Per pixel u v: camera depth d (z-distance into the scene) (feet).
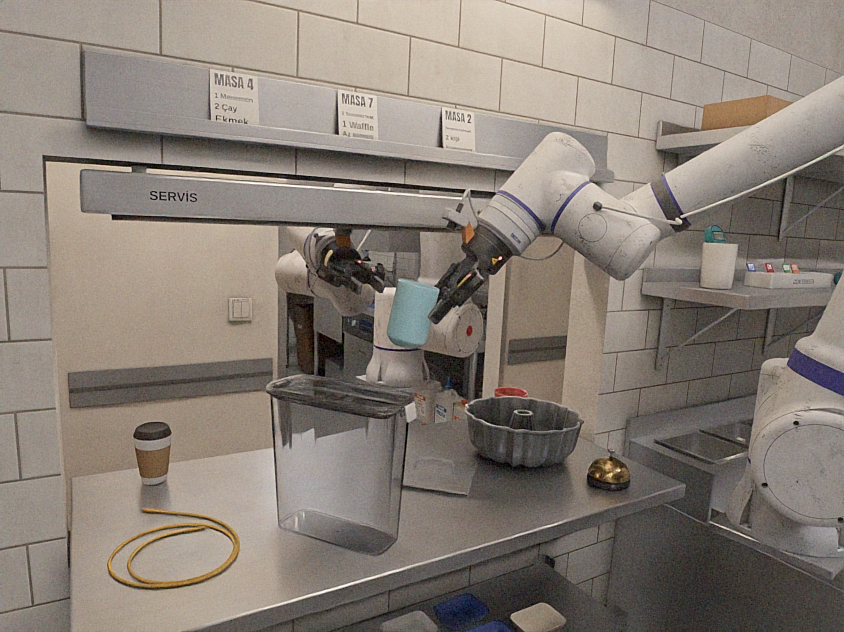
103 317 6.268
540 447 3.909
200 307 6.772
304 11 2.962
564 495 3.673
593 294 4.579
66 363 6.156
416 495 3.586
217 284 6.828
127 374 6.467
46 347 2.625
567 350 4.853
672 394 5.070
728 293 3.993
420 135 3.387
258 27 2.862
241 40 2.832
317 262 3.930
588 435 4.692
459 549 2.998
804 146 2.800
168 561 2.761
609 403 4.661
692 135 4.164
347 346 14.727
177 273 6.582
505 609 3.961
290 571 2.737
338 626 3.689
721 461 4.354
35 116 2.460
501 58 3.612
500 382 9.283
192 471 3.767
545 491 3.719
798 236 5.721
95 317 6.228
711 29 4.568
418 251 12.978
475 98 3.564
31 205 2.507
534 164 3.036
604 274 4.473
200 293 6.746
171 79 2.682
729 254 4.161
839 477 2.368
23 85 2.419
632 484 3.876
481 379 13.719
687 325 5.018
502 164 3.612
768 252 5.487
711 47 4.602
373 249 13.226
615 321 4.537
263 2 2.854
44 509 2.725
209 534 3.022
